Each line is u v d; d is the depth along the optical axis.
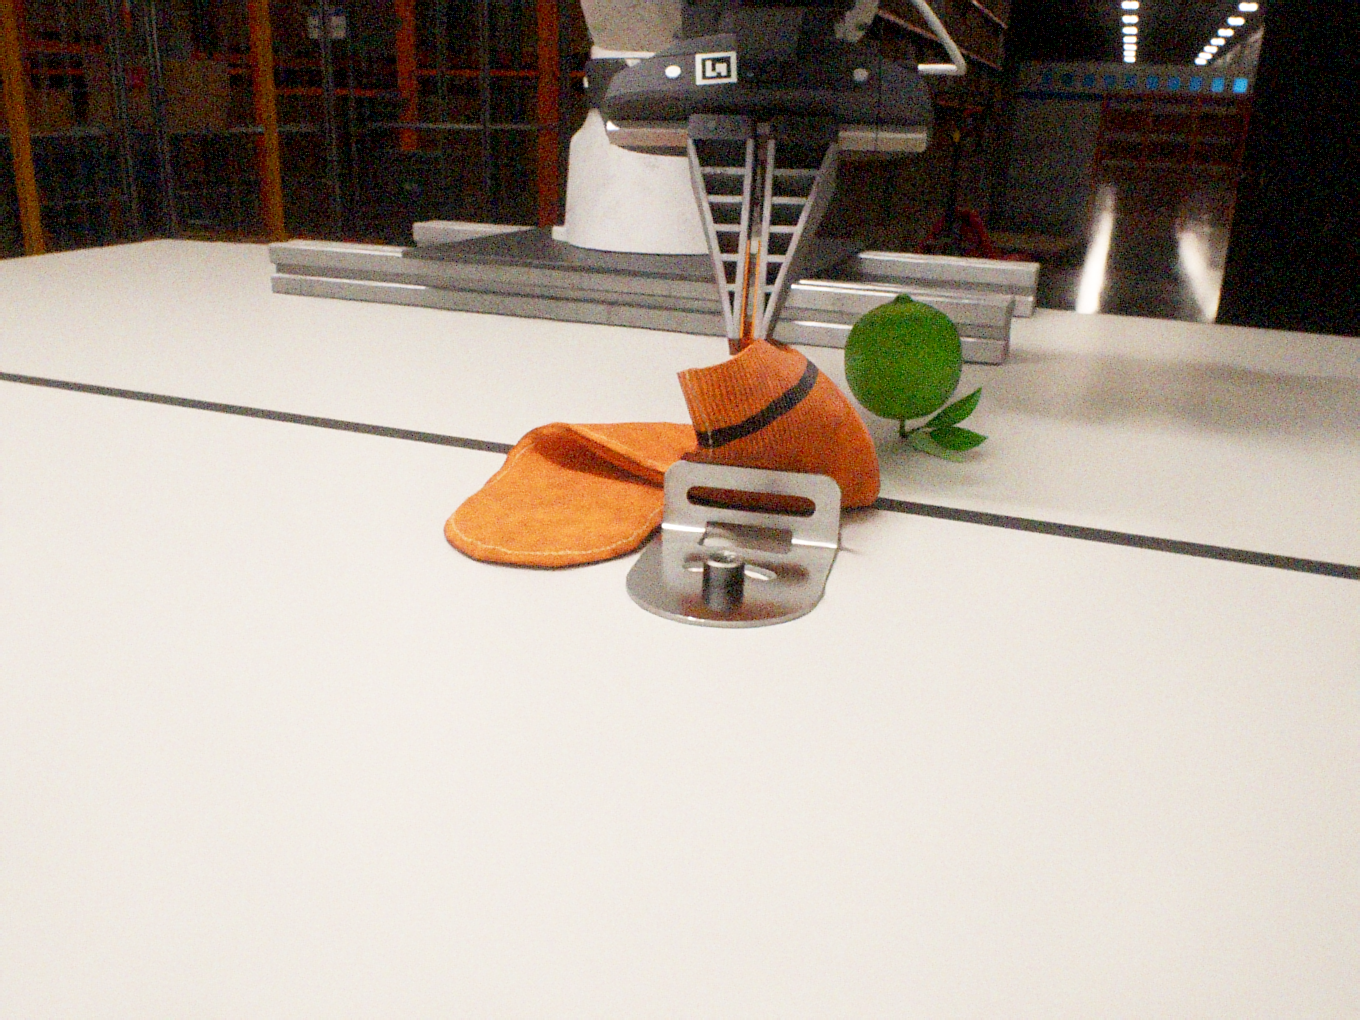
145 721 0.286
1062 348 0.801
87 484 0.461
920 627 0.353
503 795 0.261
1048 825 0.255
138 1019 0.192
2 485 0.457
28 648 0.322
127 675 0.309
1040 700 0.311
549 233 0.990
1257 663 0.335
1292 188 4.051
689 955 0.212
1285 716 0.305
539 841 0.245
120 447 0.511
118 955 0.207
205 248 1.213
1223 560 0.415
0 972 0.201
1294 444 0.574
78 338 0.742
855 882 0.234
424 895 0.226
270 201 3.624
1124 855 0.245
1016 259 8.404
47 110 2.996
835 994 0.204
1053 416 0.613
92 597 0.357
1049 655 0.337
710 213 0.430
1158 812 0.261
